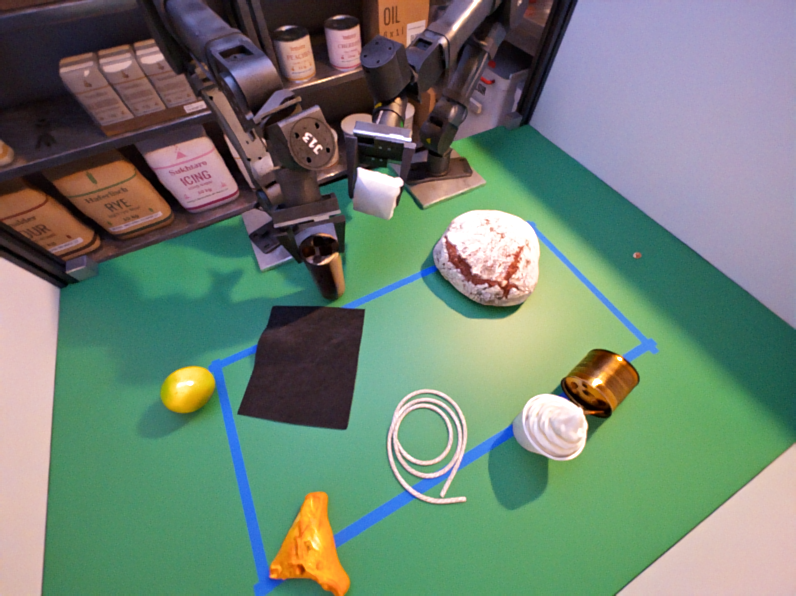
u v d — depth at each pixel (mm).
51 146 1142
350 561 432
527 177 837
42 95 1320
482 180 814
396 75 484
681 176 665
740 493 459
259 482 483
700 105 593
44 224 1311
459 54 2128
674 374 558
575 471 483
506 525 450
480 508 461
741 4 501
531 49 1130
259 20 1101
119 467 497
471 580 420
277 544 443
